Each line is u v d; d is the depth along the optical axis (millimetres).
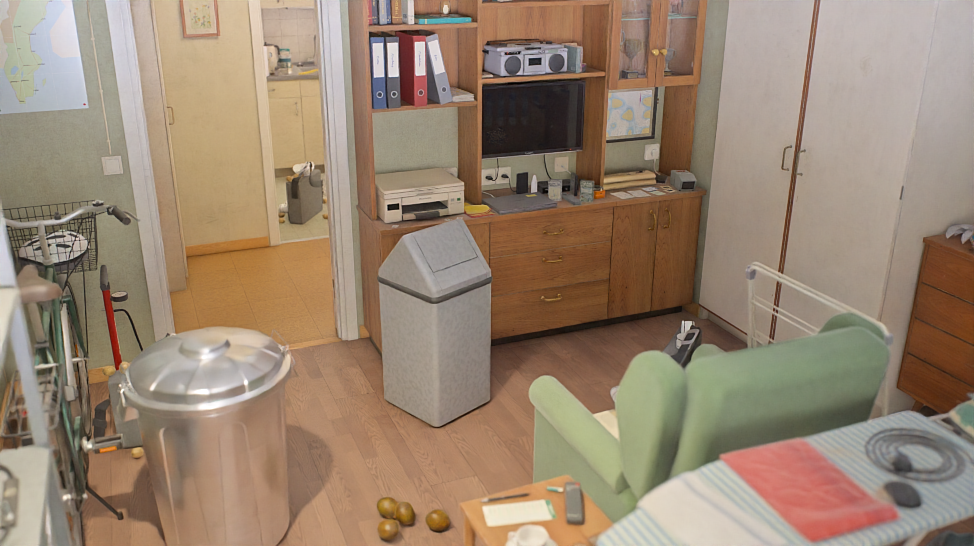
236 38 5397
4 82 3554
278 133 7404
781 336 4180
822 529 1721
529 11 4297
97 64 3659
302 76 7295
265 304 5000
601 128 4399
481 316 3744
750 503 1828
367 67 3823
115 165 3815
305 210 6390
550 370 4247
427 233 3604
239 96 5523
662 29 4298
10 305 1849
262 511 2885
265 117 5619
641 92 4721
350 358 4364
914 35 3239
